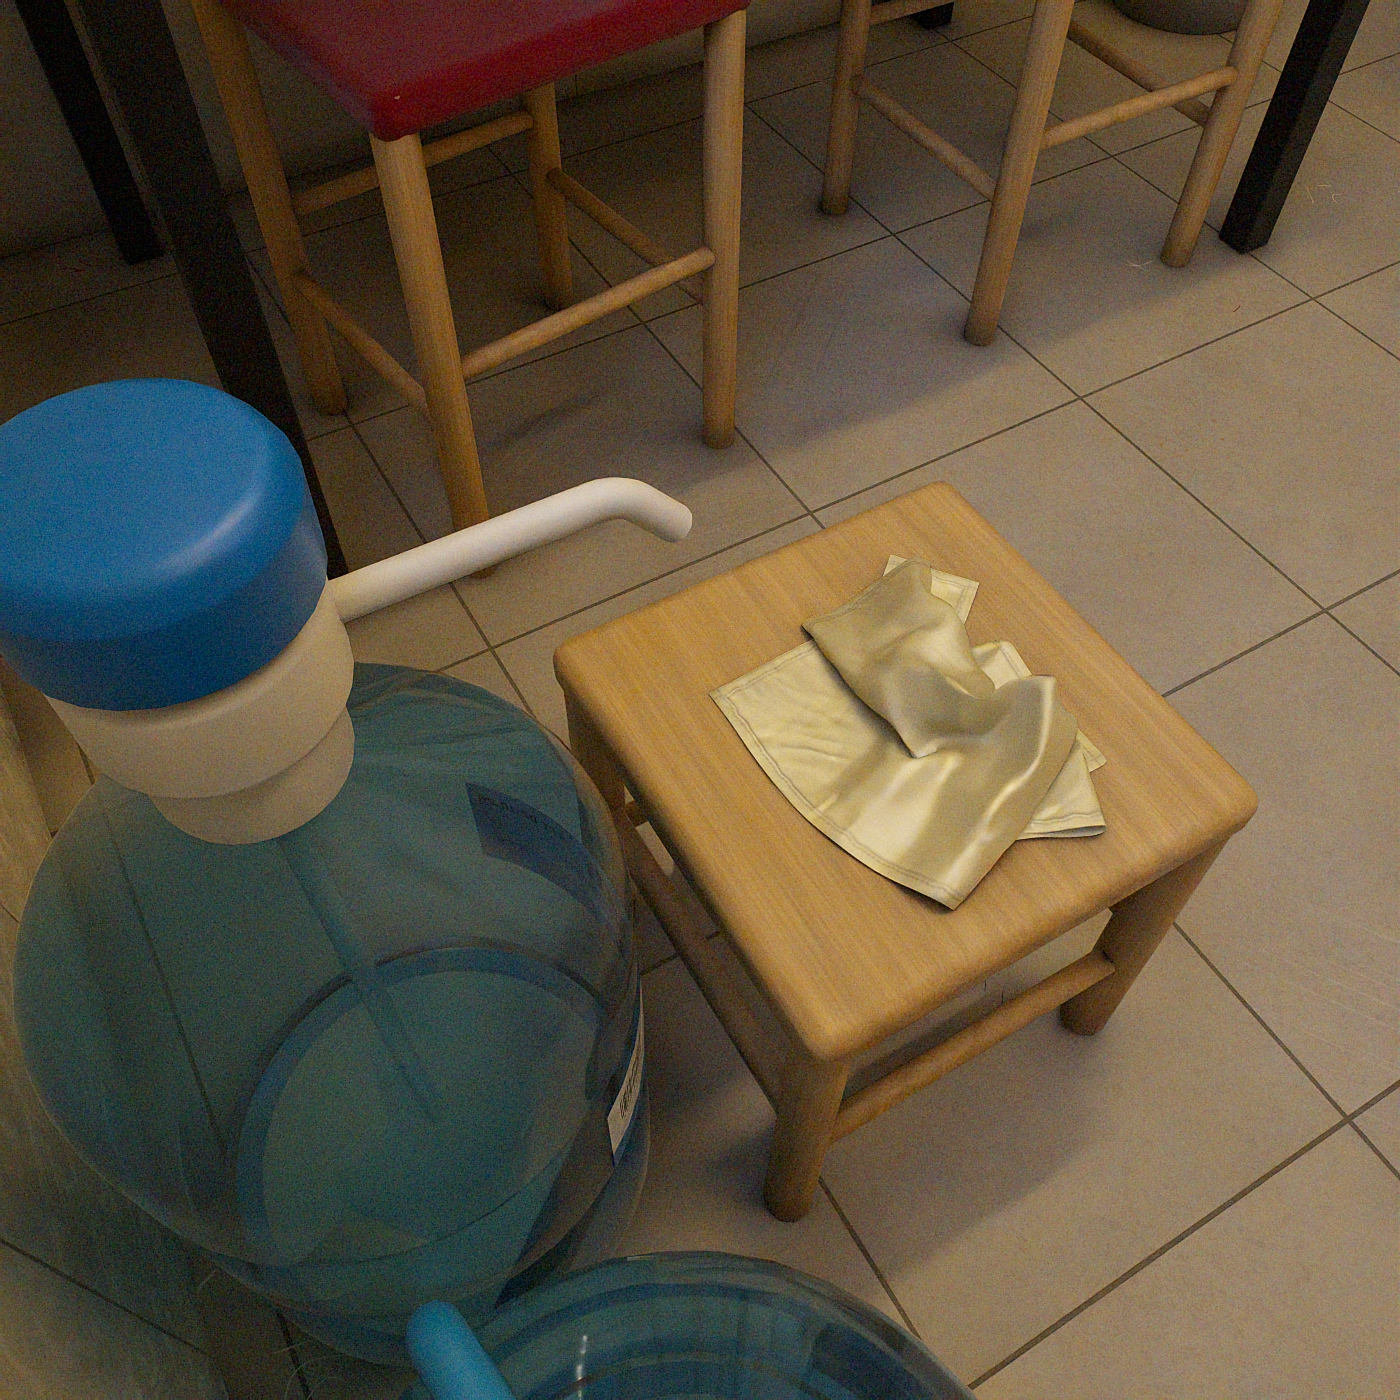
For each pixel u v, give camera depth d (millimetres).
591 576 1128
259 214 1078
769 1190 776
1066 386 1289
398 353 1310
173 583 328
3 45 1258
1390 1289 782
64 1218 603
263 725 384
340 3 838
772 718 665
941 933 593
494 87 812
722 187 1004
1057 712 621
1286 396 1282
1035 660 691
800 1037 570
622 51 857
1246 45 1217
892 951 587
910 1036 875
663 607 712
